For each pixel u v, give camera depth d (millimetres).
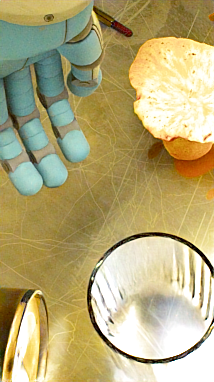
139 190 576
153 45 546
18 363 500
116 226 569
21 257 568
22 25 378
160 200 572
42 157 500
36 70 480
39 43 388
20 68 462
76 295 557
